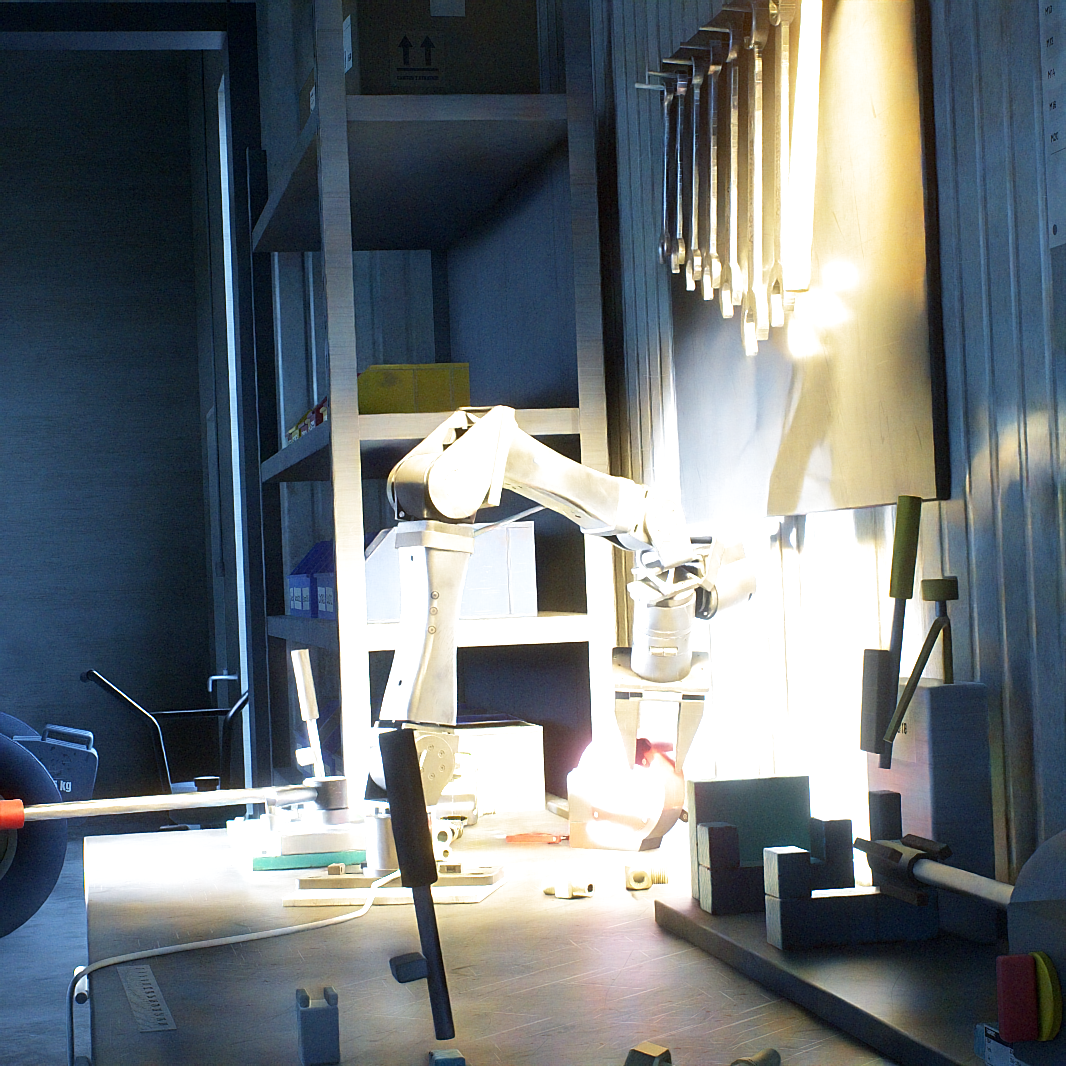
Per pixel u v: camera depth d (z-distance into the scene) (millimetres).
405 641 2409
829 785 2463
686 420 2922
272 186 4642
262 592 4619
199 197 13185
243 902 2363
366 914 2243
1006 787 1991
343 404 3212
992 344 1984
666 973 1851
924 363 2104
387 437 3224
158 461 13899
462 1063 1281
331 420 3209
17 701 13734
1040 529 1900
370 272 4672
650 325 3140
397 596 3282
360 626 3210
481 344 4189
